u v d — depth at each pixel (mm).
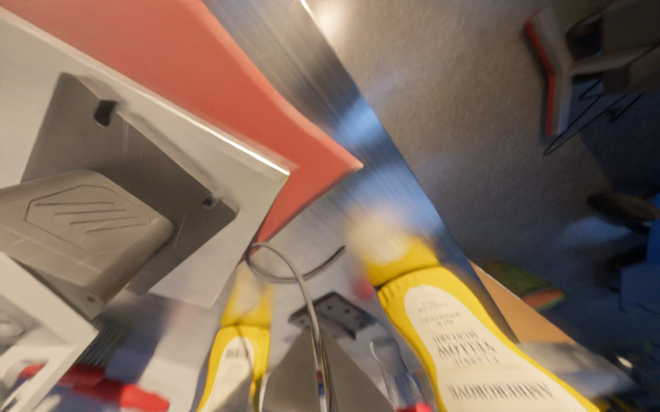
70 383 211
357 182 139
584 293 1740
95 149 98
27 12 88
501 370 117
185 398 323
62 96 85
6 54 84
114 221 97
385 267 192
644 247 1407
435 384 132
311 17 90
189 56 97
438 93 857
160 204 118
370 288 213
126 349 306
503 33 744
